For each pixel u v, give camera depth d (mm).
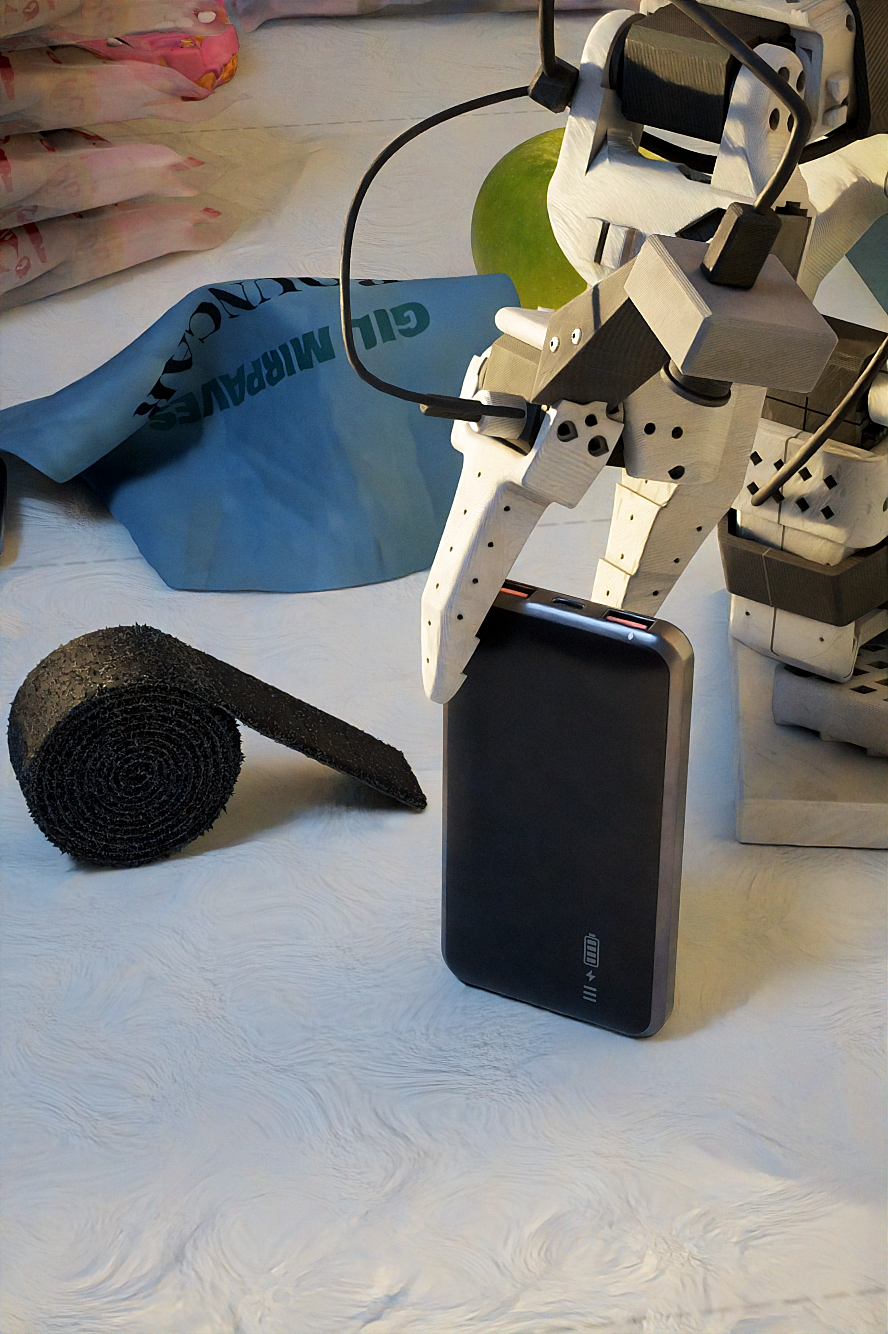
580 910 790
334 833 891
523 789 779
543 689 760
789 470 845
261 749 930
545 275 1133
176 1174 762
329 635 988
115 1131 776
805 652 886
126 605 1004
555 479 729
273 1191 757
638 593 766
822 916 857
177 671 854
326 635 988
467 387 758
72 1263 734
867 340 847
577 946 797
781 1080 795
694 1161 767
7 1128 777
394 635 989
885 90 750
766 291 663
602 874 781
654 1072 798
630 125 750
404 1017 817
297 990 827
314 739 881
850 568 857
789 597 875
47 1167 764
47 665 863
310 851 883
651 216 727
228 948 843
